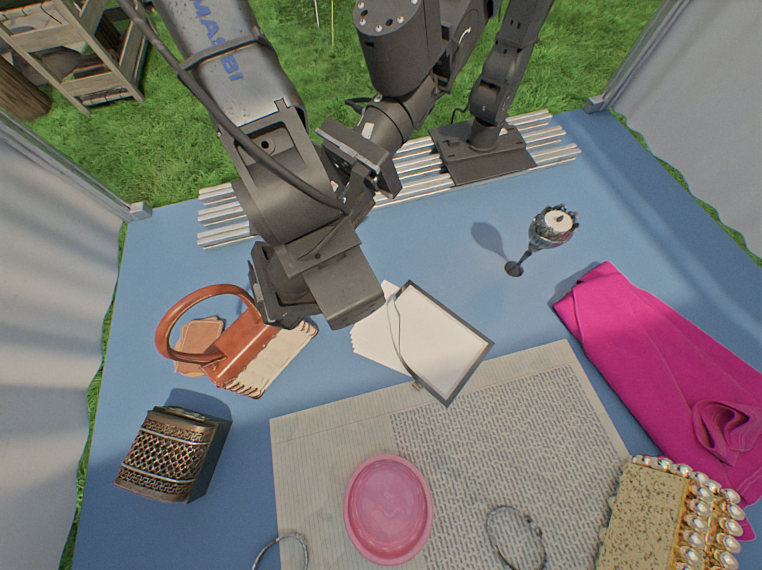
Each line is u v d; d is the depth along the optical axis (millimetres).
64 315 457
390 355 457
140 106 2102
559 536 350
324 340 476
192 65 152
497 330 464
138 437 374
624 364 405
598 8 2292
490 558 346
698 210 534
